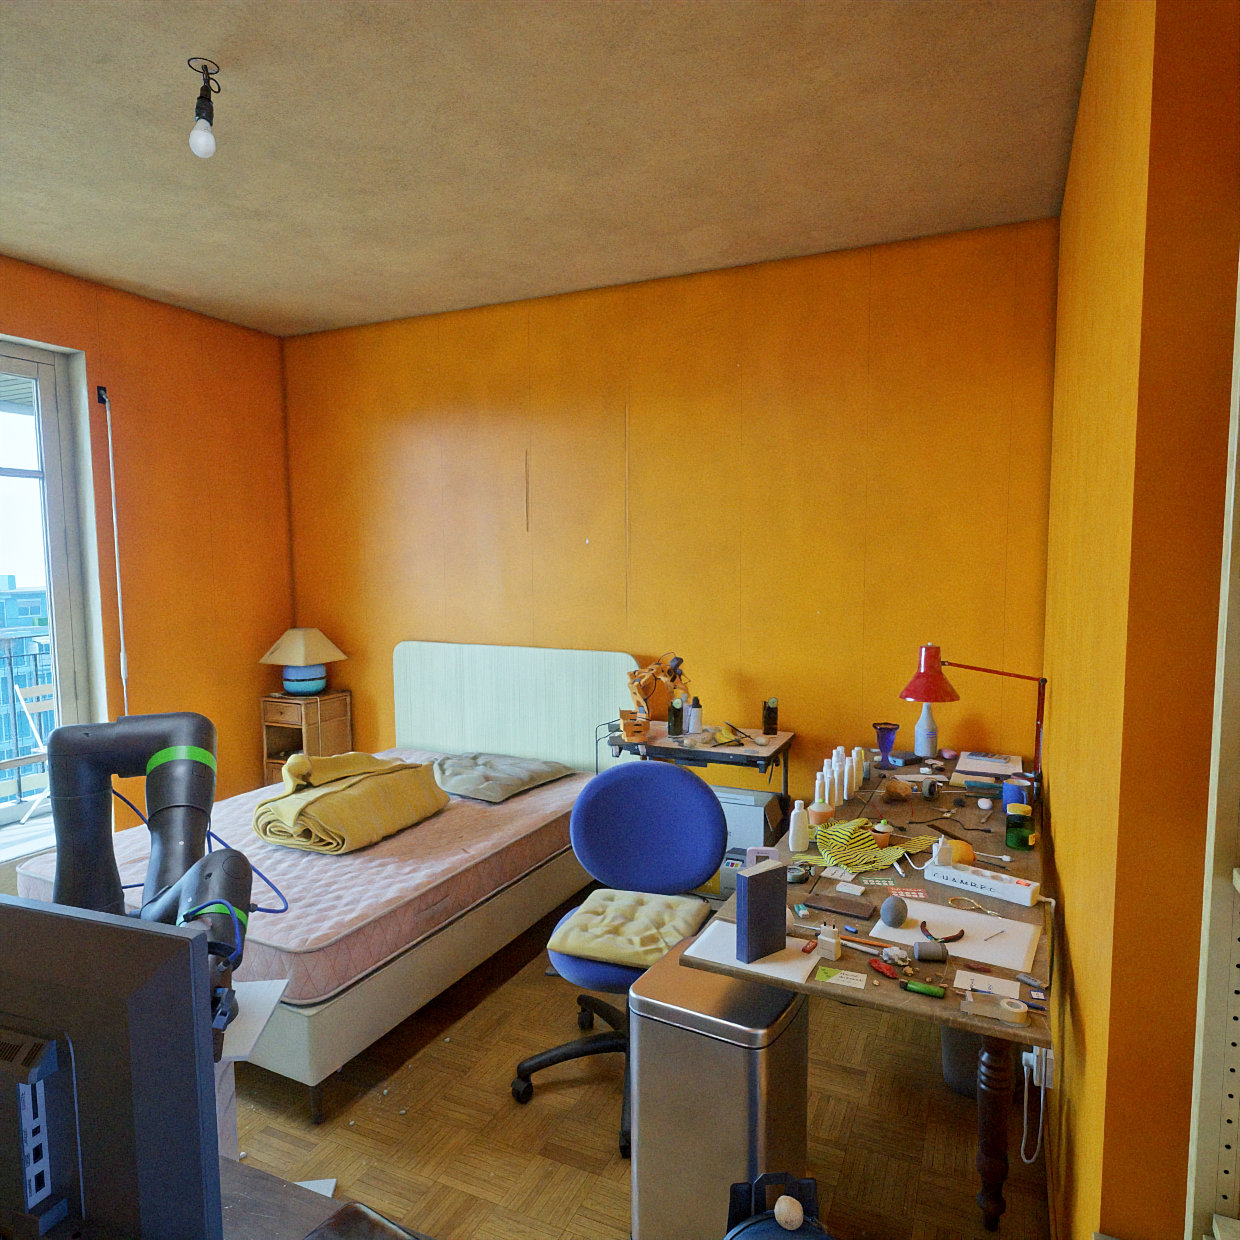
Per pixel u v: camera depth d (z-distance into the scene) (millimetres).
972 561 3253
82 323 3647
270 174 2657
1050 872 2396
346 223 3054
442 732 4314
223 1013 1158
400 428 4355
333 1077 2461
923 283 3244
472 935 2774
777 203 2906
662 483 3767
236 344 4375
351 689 4644
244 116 2305
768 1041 1642
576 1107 2319
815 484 3482
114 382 3785
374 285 3758
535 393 4002
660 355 3721
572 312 3885
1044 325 3083
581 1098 2357
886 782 2927
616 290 3783
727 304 3575
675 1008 1712
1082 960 1476
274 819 2823
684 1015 1700
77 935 832
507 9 1860
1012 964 1633
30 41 1963
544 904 3186
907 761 3154
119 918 837
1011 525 3184
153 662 4000
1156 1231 1121
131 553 3883
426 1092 2389
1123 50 1317
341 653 4553
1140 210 1081
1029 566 3170
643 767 2613
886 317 3311
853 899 1945
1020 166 2640
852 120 2350
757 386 3550
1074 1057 1559
